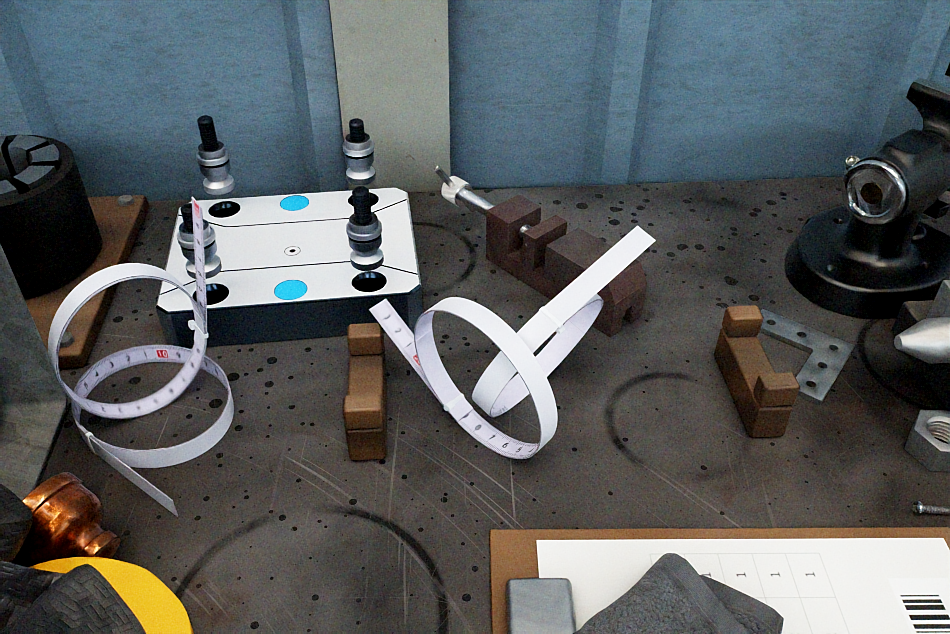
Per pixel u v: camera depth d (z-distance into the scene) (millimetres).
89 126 634
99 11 581
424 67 605
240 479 443
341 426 472
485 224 629
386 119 629
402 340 475
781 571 399
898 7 626
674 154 691
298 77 616
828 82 661
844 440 468
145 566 402
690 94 658
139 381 498
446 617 383
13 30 580
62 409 474
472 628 379
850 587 393
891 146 521
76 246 544
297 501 432
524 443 458
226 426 467
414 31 588
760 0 614
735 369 483
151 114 632
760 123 679
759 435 465
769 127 682
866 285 544
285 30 600
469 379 502
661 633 355
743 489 441
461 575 400
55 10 578
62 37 591
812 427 475
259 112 638
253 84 624
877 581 395
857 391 497
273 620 382
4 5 569
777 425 461
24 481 435
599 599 387
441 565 404
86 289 420
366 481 443
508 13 605
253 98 631
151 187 672
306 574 400
